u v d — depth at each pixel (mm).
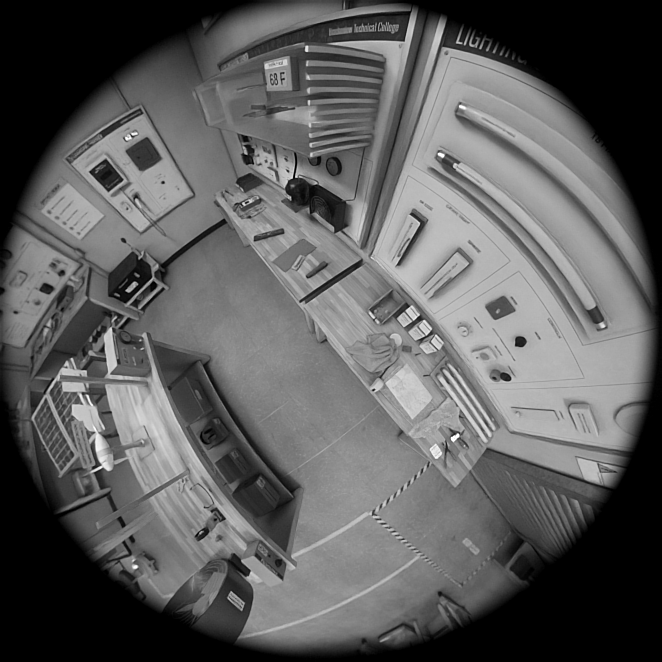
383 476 1381
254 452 1314
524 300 355
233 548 503
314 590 843
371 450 1476
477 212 345
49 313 885
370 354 846
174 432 712
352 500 1298
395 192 528
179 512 546
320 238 1106
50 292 794
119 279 1349
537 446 487
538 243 228
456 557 912
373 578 905
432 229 516
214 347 1769
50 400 489
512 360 486
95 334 1493
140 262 1518
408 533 1122
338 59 227
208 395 1456
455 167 264
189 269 2101
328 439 1514
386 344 868
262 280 2026
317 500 1298
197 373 1517
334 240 1102
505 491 837
